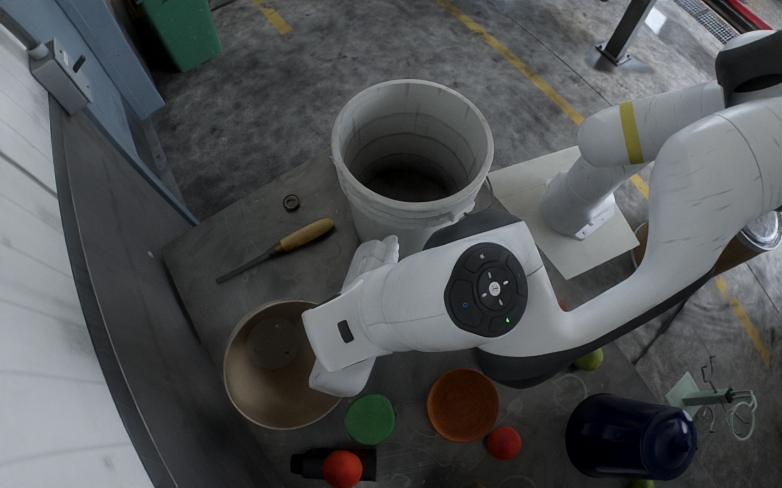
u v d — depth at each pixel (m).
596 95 2.172
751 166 0.235
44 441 0.188
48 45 0.435
